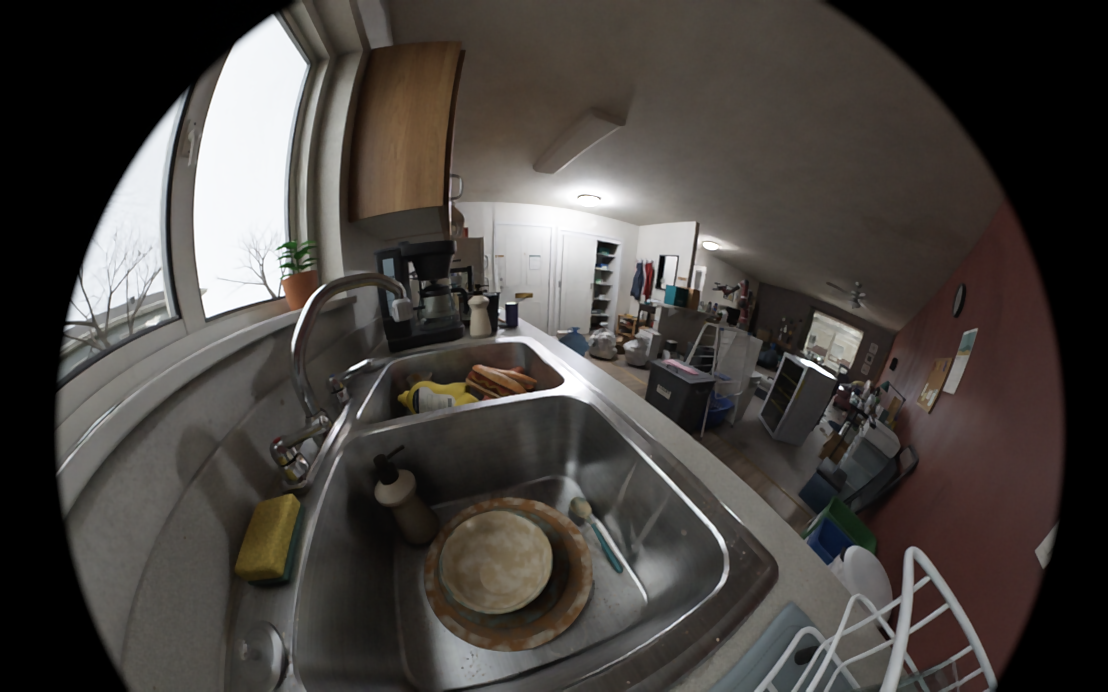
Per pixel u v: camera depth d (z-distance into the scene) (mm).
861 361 3291
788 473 1509
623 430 321
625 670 102
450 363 632
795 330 5139
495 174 1665
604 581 313
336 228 336
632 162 1309
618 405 383
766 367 4464
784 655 71
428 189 433
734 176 1015
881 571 246
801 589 124
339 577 162
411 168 362
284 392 223
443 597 257
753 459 1661
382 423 307
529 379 596
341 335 455
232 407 122
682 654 106
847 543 546
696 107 421
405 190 403
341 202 304
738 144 600
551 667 198
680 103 432
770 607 121
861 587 253
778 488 1377
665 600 237
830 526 646
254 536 97
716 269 4840
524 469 450
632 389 2579
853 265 1190
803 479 1439
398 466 336
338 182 251
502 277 3409
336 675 80
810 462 1625
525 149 1197
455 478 395
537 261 3454
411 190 411
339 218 324
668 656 107
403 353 601
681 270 3186
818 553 573
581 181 1898
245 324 163
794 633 93
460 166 1361
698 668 97
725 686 79
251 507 127
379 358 576
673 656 106
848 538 548
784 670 72
